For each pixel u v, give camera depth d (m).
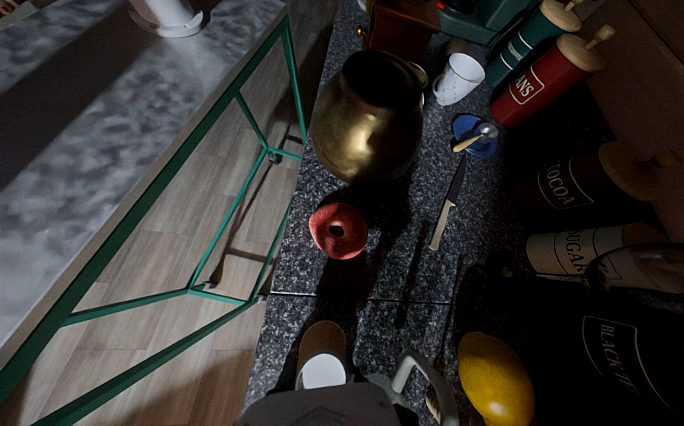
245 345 0.875
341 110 0.156
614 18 0.337
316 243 0.233
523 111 0.378
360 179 0.199
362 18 0.442
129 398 0.741
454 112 0.396
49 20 0.271
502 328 0.256
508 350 0.191
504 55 0.414
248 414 0.093
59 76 0.247
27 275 0.177
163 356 0.360
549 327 0.265
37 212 0.195
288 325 0.204
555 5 0.338
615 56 0.329
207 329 0.492
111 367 0.759
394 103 0.150
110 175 0.221
